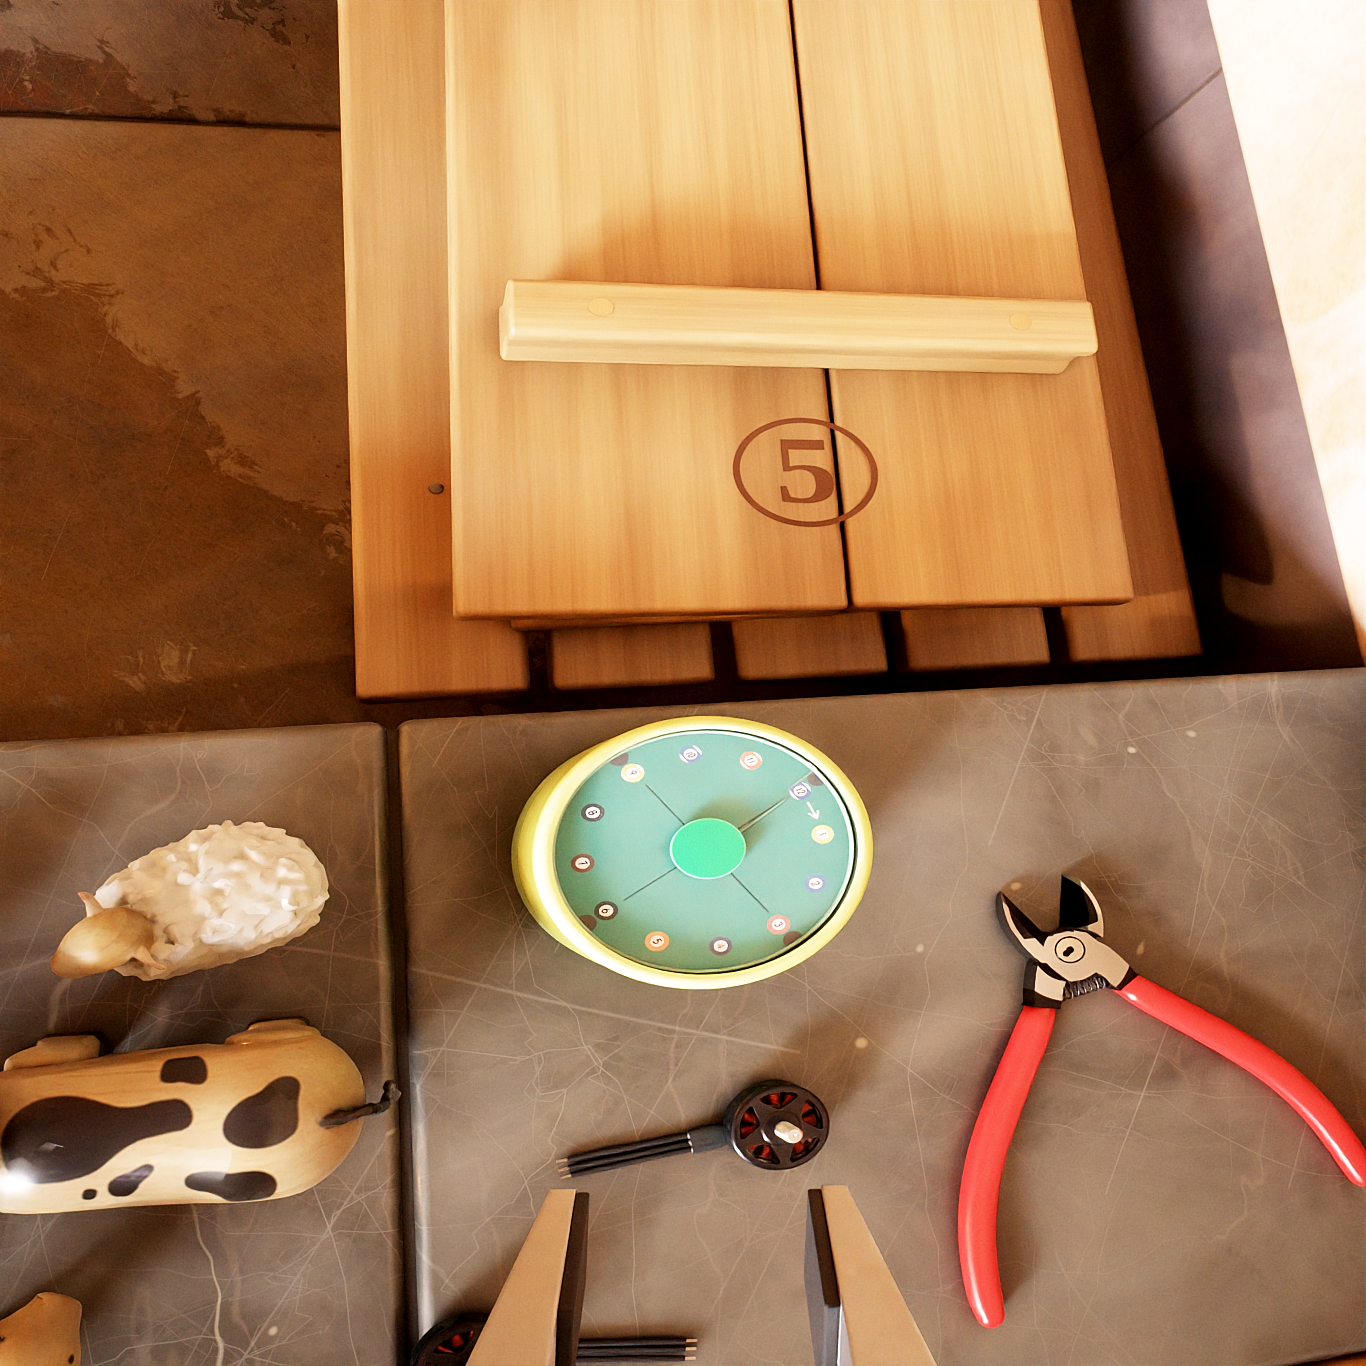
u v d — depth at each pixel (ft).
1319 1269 1.642
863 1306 0.676
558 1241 0.725
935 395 2.023
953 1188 1.573
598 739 1.632
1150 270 2.467
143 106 3.526
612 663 1.993
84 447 3.236
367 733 1.574
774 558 1.887
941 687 3.327
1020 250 2.136
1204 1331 1.589
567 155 2.000
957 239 2.115
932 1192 1.566
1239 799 1.802
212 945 1.353
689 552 1.861
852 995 1.611
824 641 2.078
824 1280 0.701
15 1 3.530
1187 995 1.706
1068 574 1.986
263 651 3.192
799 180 2.079
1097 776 1.766
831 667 2.068
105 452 3.244
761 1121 1.503
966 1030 1.630
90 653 3.104
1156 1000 1.664
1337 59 2.010
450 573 1.977
